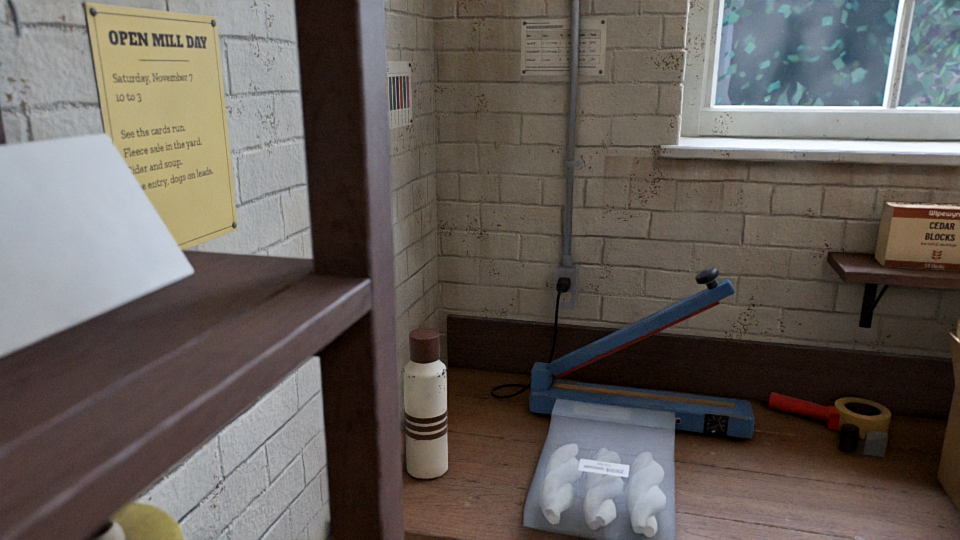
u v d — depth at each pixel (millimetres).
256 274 491
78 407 302
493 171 1781
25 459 260
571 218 1743
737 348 1724
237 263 518
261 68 1011
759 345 1708
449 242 1864
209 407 313
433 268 1857
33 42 650
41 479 248
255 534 1084
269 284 468
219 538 991
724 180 1646
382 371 513
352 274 484
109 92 738
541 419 1654
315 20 442
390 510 550
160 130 815
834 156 1547
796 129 1761
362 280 475
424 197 1747
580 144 1708
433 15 1714
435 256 1867
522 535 1247
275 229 1077
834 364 1675
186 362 344
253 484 1068
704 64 1775
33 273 386
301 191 1147
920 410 1654
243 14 960
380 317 502
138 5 772
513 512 1311
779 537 1242
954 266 1469
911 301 1615
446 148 1796
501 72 1709
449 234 1858
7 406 302
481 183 1798
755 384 1737
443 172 1815
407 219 1639
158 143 814
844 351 1663
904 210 1464
